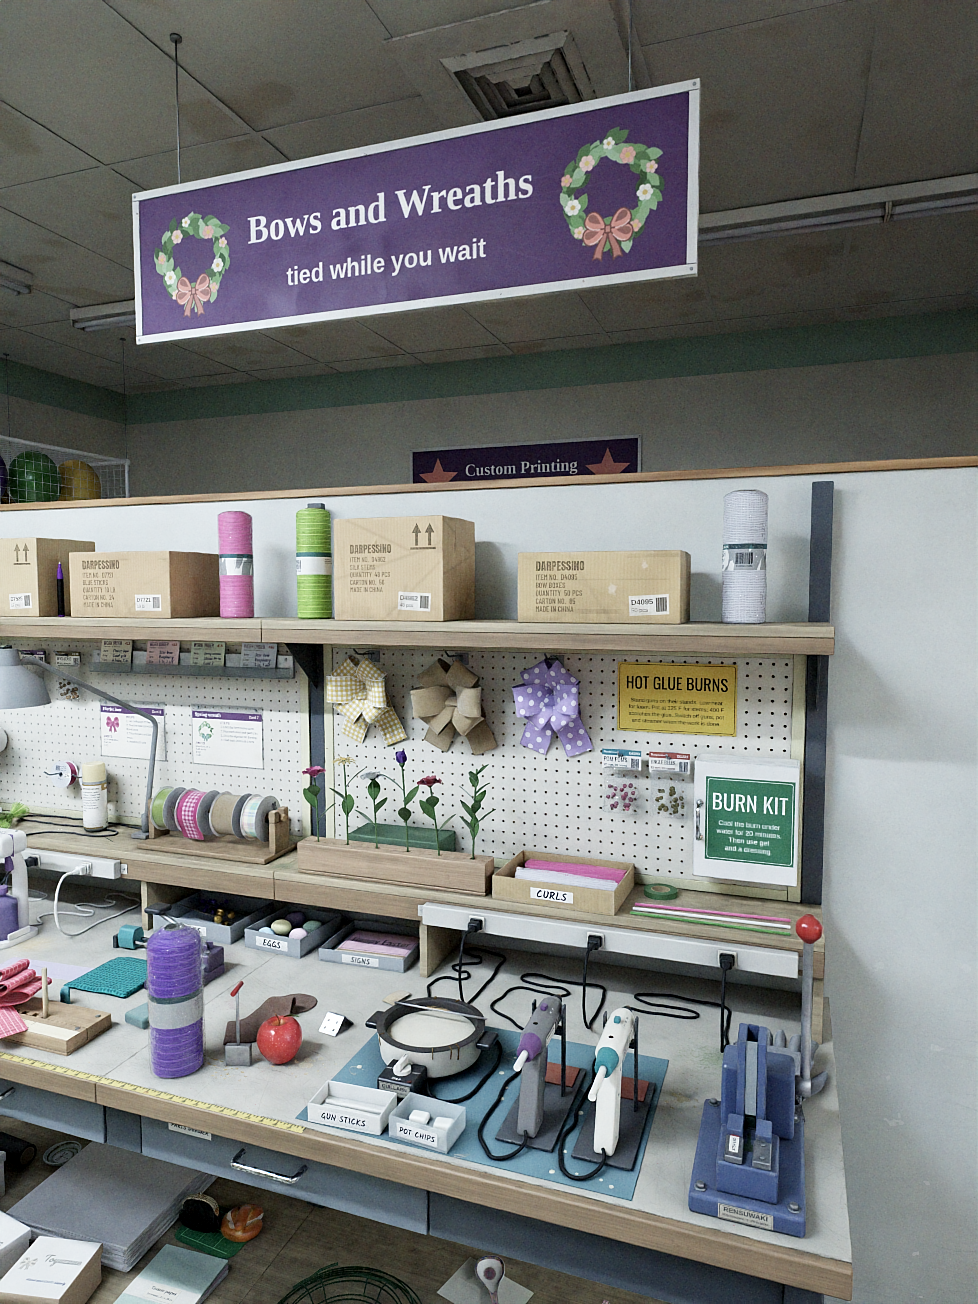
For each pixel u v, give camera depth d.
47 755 2.425
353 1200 1.357
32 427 5.475
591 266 1.883
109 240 3.516
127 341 4.930
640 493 1.839
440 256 2.003
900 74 2.395
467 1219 1.292
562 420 5.128
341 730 2.080
